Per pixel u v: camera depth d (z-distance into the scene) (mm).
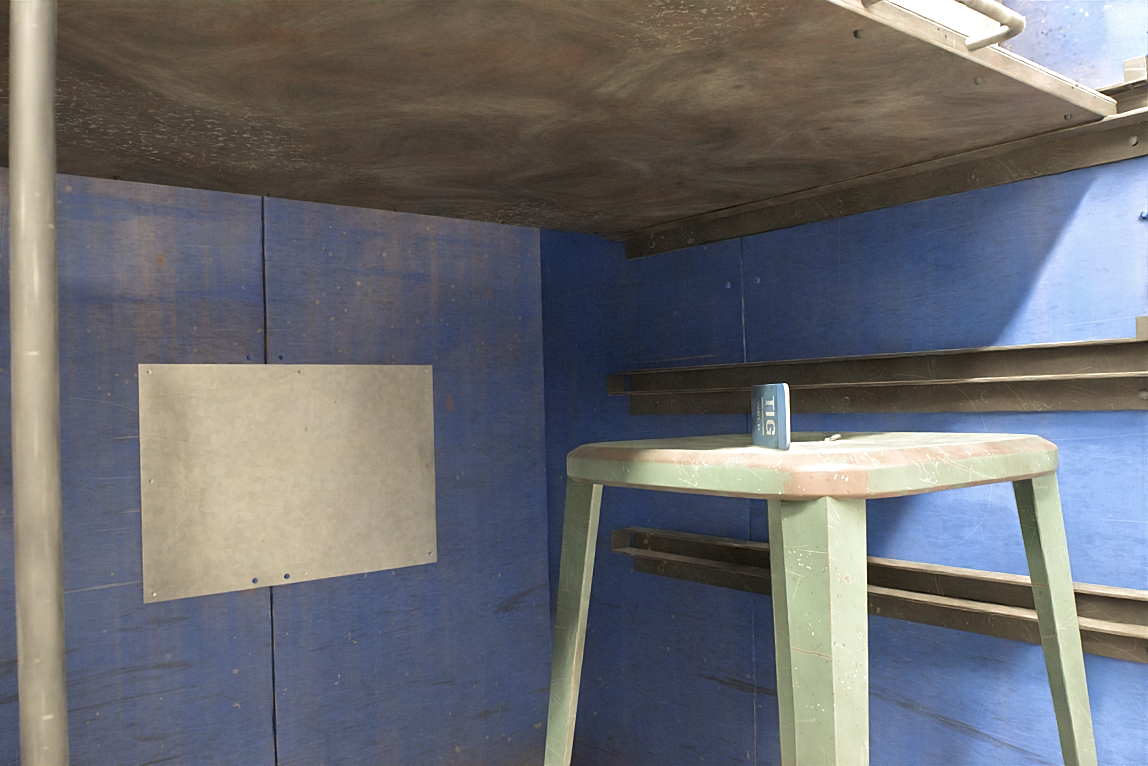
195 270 1204
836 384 1052
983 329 953
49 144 285
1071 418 885
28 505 276
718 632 1247
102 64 635
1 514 1057
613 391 1370
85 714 1104
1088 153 863
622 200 1125
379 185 1013
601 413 1435
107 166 898
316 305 1306
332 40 608
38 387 279
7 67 633
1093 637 863
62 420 1101
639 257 1357
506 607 1488
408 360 1394
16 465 277
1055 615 728
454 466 1437
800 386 1091
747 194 1110
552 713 812
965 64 683
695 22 596
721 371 1230
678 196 1111
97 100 708
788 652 996
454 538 1433
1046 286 902
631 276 1379
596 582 1449
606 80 701
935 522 998
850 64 679
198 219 1208
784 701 996
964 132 864
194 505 1192
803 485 590
